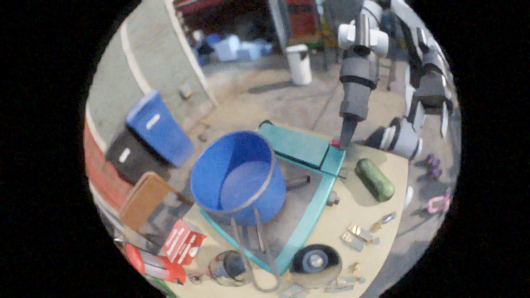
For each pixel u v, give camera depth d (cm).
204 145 179.3
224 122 203.3
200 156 24.6
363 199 30.7
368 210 28.3
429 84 13.4
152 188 48.6
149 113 109.5
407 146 45.7
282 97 208.9
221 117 215.6
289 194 30.2
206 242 32.1
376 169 30.3
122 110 111.1
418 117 16.9
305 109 176.3
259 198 17.6
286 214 27.3
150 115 111.1
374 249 20.8
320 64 268.3
